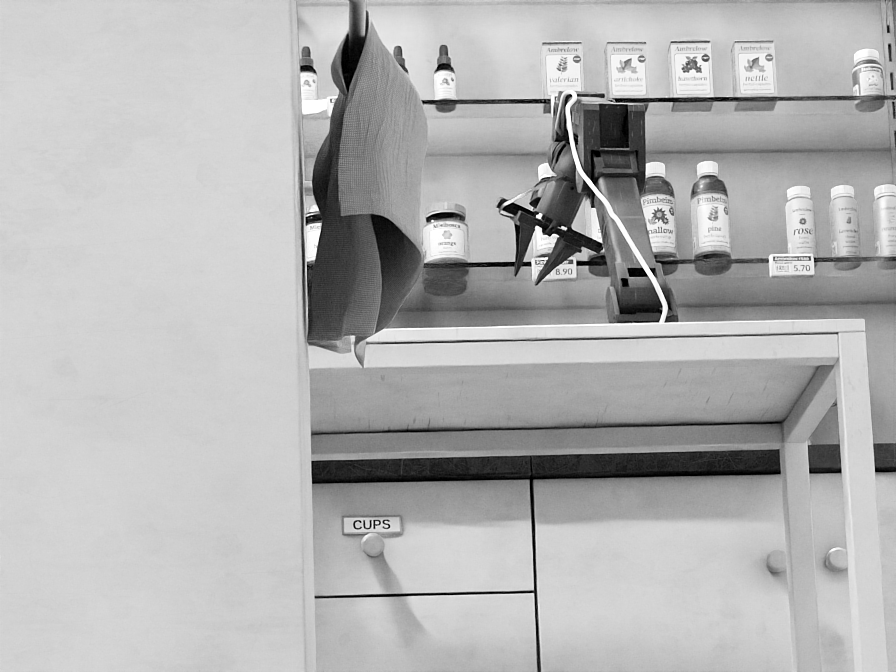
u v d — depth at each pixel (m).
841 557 2.984
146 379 1.361
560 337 2.546
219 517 1.349
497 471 2.991
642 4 3.599
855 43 3.608
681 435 2.916
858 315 3.529
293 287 1.376
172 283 1.372
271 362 1.367
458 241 3.326
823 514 3.027
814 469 3.023
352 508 2.991
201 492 1.351
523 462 2.995
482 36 3.575
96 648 1.331
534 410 2.832
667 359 2.547
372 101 1.619
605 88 3.571
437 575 2.982
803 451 2.917
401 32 3.568
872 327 3.526
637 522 3.010
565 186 3.171
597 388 2.747
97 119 1.388
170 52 1.398
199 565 1.343
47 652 1.329
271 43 1.403
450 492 3.003
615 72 3.383
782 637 2.994
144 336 1.366
